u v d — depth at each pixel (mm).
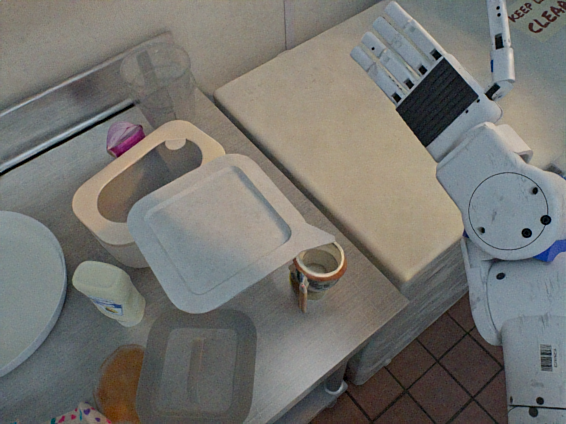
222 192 646
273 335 722
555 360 370
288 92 1049
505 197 392
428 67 493
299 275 681
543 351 377
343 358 702
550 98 1024
